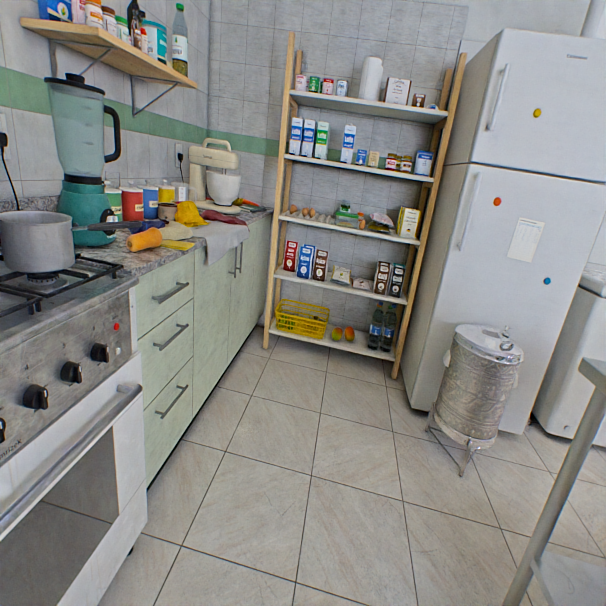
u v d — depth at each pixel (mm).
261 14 2288
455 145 1993
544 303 1810
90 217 1023
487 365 1576
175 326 1307
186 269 1329
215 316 1731
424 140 2329
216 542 1265
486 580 1289
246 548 1262
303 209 2357
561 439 2146
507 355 1547
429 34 2156
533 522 1555
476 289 1852
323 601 1145
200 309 1525
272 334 2841
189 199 2062
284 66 2353
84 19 1133
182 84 1683
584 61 1496
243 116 2493
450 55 2167
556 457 1984
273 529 1342
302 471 1616
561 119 1570
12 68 1104
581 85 1522
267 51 2345
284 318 2537
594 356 1929
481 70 1724
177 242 1232
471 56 2149
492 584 1279
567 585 993
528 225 1717
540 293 1800
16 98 1131
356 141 2406
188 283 1271
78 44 1206
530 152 1628
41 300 663
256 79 2407
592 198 1637
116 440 930
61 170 1345
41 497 697
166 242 1205
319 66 2315
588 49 1482
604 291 1823
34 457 665
